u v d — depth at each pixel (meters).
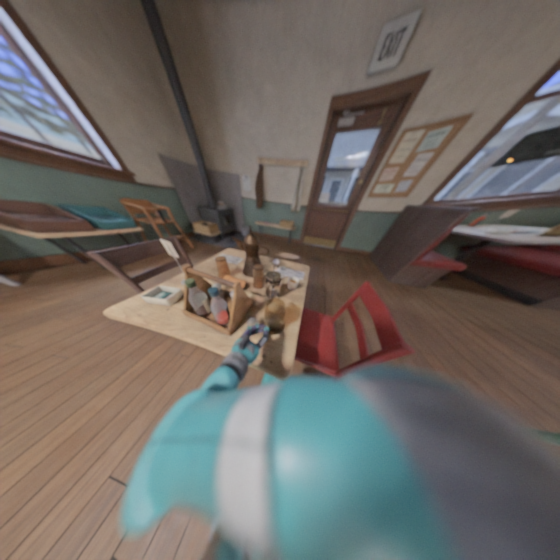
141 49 2.222
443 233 1.717
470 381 1.153
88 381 0.947
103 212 1.917
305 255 2.892
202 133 2.825
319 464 0.078
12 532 0.674
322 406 0.092
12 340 1.155
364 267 2.629
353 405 0.090
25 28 1.658
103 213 1.917
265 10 2.039
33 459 0.769
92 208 1.855
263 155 2.662
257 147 2.630
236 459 0.103
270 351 0.417
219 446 0.117
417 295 1.986
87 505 0.680
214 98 2.522
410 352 0.388
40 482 0.728
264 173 2.814
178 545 0.619
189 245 2.756
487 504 0.064
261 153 2.656
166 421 0.181
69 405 0.877
